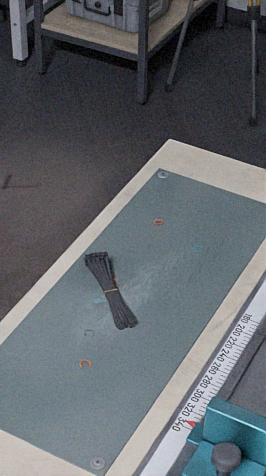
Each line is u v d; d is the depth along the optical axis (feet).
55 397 2.863
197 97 9.917
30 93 9.916
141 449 2.721
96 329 3.097
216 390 2.846
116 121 9.510
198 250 3.425
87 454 2.695
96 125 9.444
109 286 3.222
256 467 2.559
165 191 3.704
